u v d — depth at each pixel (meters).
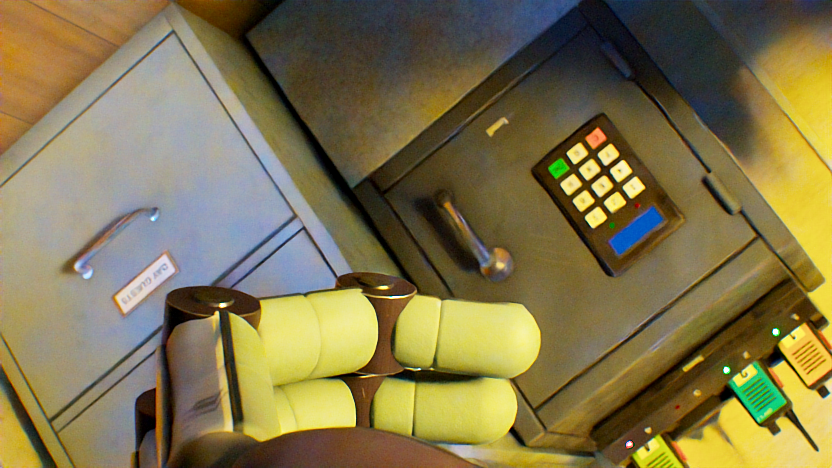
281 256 1.817
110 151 1.931
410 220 1.966
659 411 1.968
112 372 1.881
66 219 1.939
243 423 0.185
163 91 1.916
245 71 2.012
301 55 2.067
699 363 1.955
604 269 1.862
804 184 2.202
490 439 0.263
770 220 1.795
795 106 2.225
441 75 1.986
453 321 0.250
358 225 1.958
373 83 2.020
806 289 2.114
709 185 1.821
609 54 1.890
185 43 1.916
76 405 1.893
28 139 1.982
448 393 0.261
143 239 1.891
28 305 1.939
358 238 1.910
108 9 1.870
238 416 0.186
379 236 2.016
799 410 2.152
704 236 1.823
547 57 1.936
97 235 1.917
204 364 0.210
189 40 1.915
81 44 1.897
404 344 0.250
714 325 1.917
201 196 1.871
